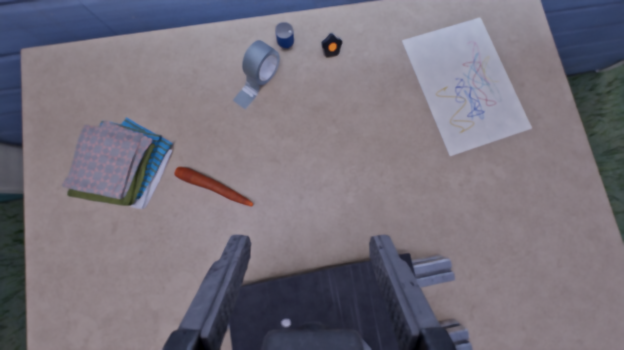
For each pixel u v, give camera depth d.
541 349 0.445
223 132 0.481
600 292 0.464
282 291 0.398
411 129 0.496
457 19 0.536
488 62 0.523
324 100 0.498
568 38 0.947
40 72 0.484
